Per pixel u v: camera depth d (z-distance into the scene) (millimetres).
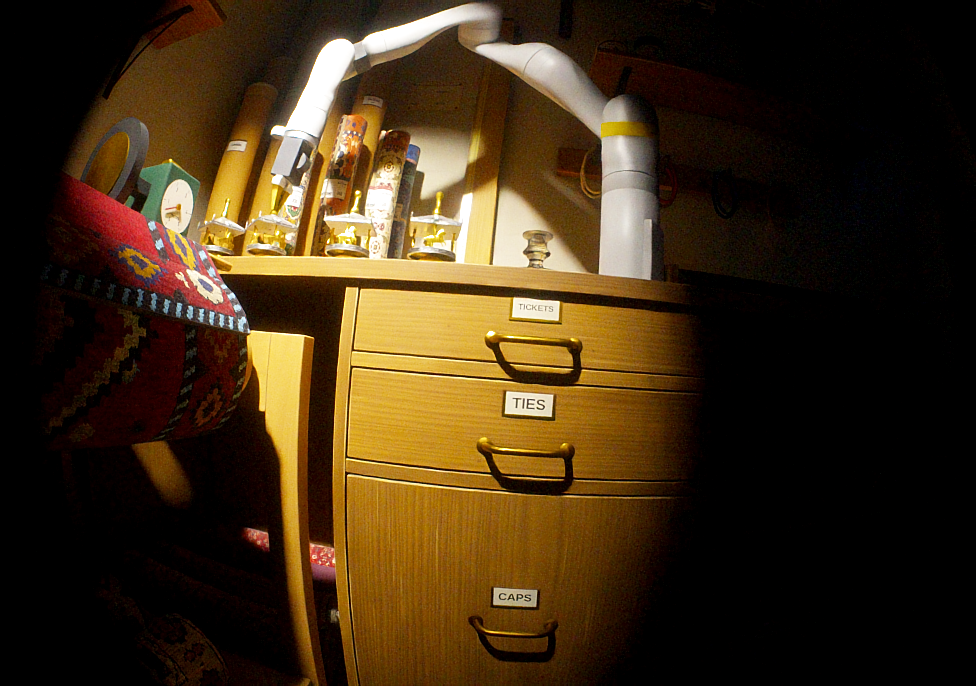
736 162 1293
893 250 1317
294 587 494
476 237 1183
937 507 688
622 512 625
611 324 645
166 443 888
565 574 614
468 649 595
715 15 1247
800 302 654
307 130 671
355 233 727
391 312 629
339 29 1159
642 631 612
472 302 637
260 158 1102
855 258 1299
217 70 895
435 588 601
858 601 760
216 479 1105
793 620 703
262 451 1124
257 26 1000
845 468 811
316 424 1142
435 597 600
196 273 373
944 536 657
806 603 710
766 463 951
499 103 1218
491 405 627
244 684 407
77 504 531
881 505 685
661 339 648
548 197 1245
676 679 701
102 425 216
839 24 1423
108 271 211
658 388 642
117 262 227
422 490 612
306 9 1261
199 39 747
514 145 1252
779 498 674
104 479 615
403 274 621
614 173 680
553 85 744
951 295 1030
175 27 550
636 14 1326
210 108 933
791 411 1220
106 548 571
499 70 1229
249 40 992
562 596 610
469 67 1268
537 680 595
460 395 626
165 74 675
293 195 945
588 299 647
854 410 953
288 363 519
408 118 1242
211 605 604
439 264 625
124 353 230
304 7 1239
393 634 589
